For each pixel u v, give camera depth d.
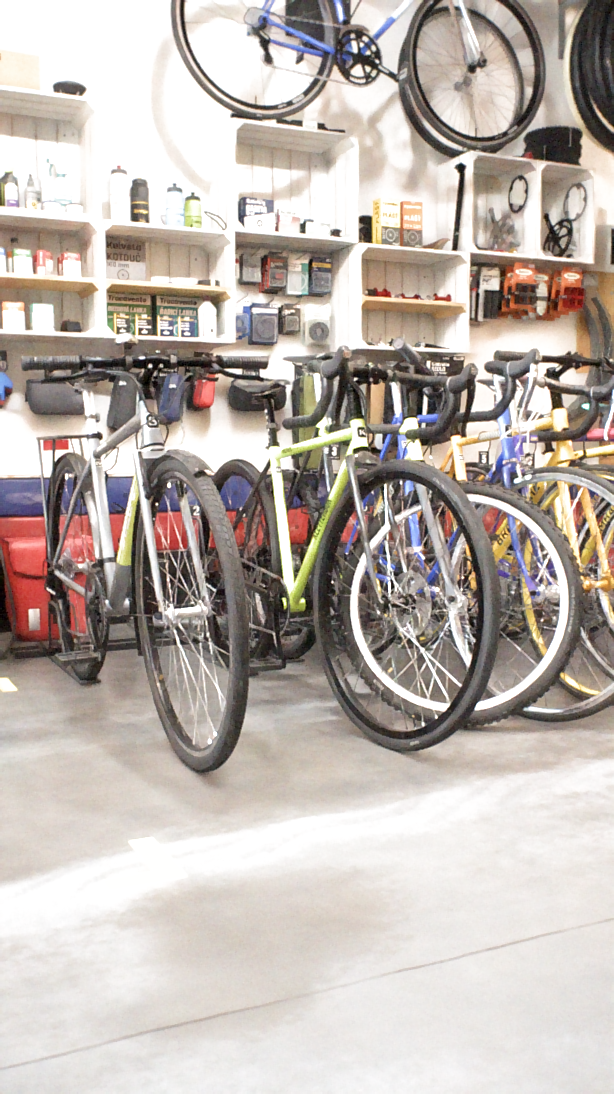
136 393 4.263
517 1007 1.339
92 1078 1.191
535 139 4.926
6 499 4.151
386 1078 1.188
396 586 2.565
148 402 2.480
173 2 3.784
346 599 2.836
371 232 4.655
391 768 2.360
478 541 2.252
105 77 4.228
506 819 2.027
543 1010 1.331
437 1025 1.298
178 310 4.334
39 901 1.666
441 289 4.883
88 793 2.197
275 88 4.537
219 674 3.382
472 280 4.877
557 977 1.415
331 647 2.734
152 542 2.375
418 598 2.505
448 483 2.342
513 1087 1.170
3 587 4.188
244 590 2.047
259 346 4.594
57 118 4.136
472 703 2.273
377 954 1.483
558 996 1.365
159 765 2.393
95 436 2.984
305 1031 1.286
